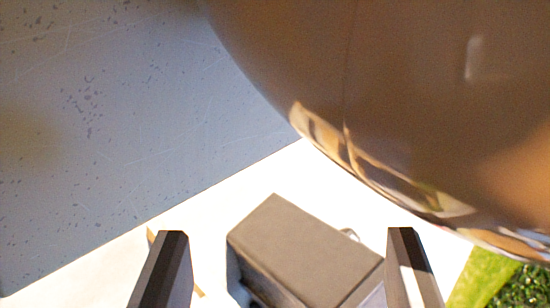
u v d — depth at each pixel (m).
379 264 1.667
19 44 0.150
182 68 0.202
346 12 0.112
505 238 0.124
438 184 0.122
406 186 0.131
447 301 5.157
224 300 1.436
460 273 4.909
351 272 1.664
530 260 0.131
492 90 0.100
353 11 0.111
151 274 0.161
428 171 0.121
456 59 0.102
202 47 0.203
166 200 0.232
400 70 0.110
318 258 1.710
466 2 0.097
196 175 0.238
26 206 0.180
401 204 0.145
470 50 0.100
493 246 0.133
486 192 0.115
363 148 0.131
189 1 0.188
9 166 0.168
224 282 1.965
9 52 0.149
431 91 0.108
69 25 0.159
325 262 1.698
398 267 0.163
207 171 0.242
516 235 0.121
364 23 0.111
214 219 1.729
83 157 0.189
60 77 0.166
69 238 0.202
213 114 0.226
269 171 1.813
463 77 0.102
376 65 0.113
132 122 0.197
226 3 0.143
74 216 0.199
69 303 1.438
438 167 0.118
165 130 0.211
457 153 0.112
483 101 0.102
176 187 0.232
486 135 0.106
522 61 0.095
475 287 5.881
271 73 0.141
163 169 0.221
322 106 0.132
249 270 1.907
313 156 1.963
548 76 0.094
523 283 7.730
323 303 1.615
